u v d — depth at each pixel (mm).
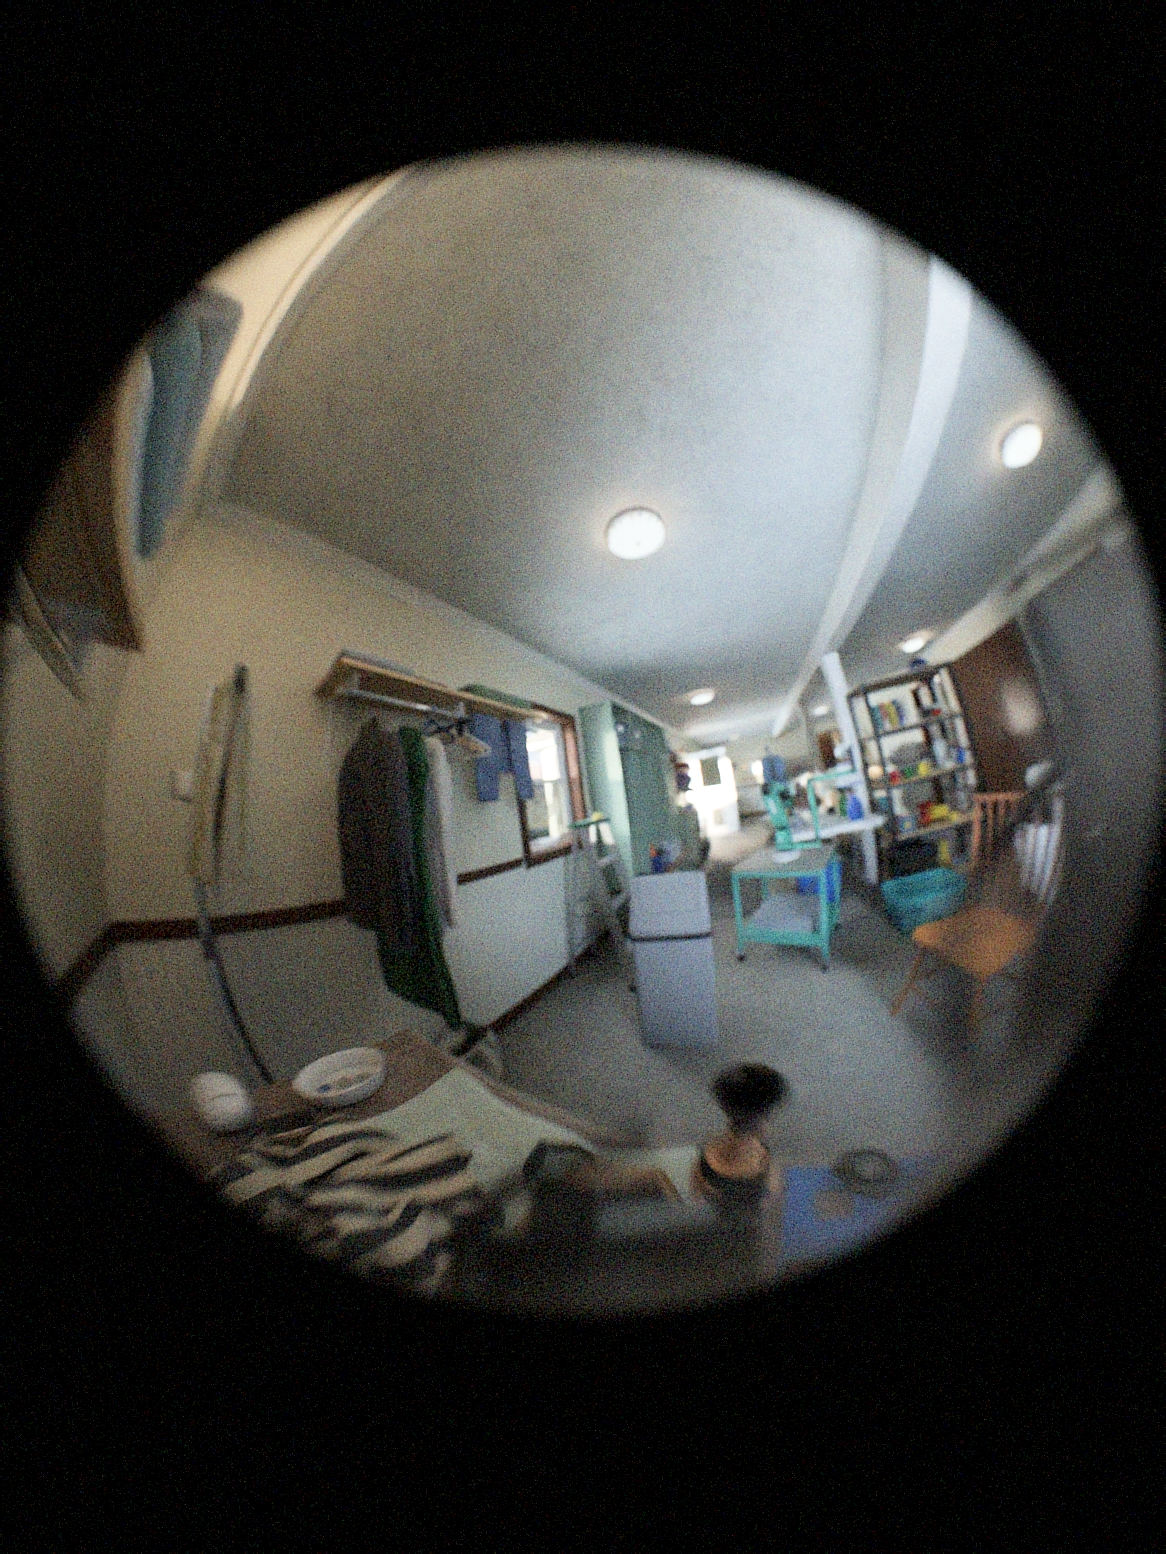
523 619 1930
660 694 3831
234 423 364
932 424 408
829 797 2611
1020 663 1358
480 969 1306
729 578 1693
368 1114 156
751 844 4988
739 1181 64
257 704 776
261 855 692
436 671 1561
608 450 889
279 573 863
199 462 344
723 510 1182
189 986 337
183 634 543
